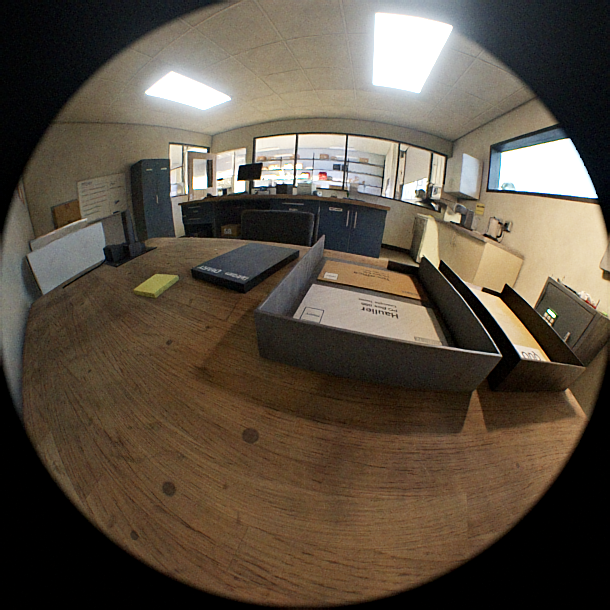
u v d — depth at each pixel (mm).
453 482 66
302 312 253
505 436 80
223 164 12303
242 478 86
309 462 102
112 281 315
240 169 2042
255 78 1184
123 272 362
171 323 219
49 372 77
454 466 78
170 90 915
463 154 1400
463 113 1017
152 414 110
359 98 1623
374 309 268
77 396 82
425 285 355
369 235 1641
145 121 1412
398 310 269
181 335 203
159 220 2486
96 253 507
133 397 116
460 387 142
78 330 159
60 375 86
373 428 126
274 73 1117
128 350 163
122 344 168
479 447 84
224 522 53
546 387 93
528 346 171
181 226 3501
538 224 665
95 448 55
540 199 568
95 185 1255
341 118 2486
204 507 58
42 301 186
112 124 949
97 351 144
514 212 976
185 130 2408
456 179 1738
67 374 94
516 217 959
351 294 303
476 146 1346
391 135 2409
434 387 151
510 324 232
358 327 231
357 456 105
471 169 1461
